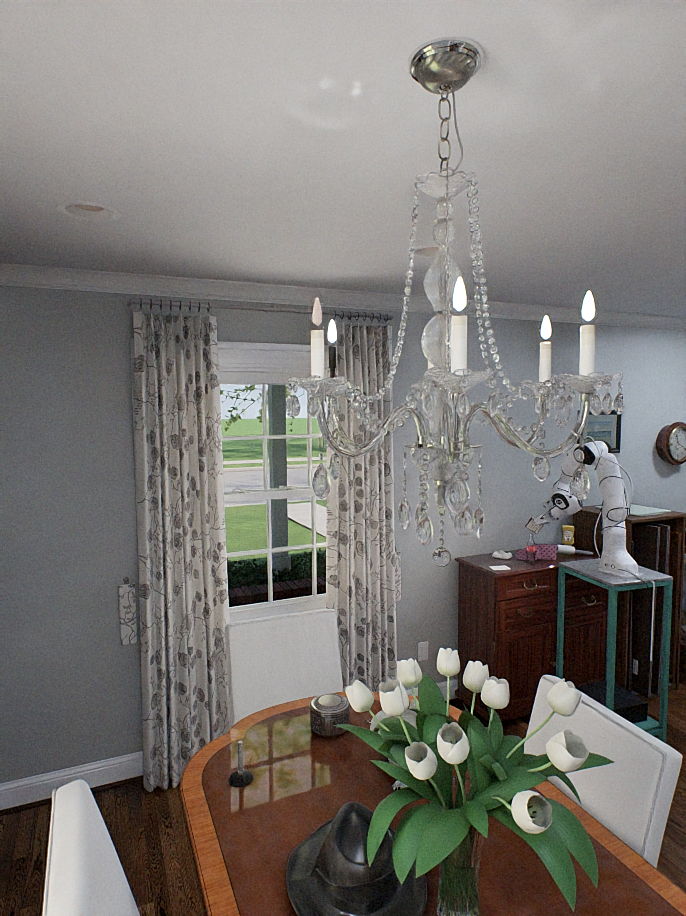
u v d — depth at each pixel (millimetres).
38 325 2568
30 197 1679
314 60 1023
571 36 962
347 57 1015
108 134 1295
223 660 2868
